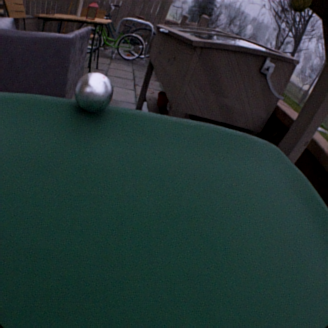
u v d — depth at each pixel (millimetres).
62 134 178
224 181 204
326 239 175
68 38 731
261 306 104
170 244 129
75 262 98
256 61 717
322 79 420
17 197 113
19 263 82
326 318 102
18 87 794
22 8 1620
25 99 186
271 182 235
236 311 99
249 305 104
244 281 119
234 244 144
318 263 146
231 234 151
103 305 85
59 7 2978
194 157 220
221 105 840
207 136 261
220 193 187
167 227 139
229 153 253
